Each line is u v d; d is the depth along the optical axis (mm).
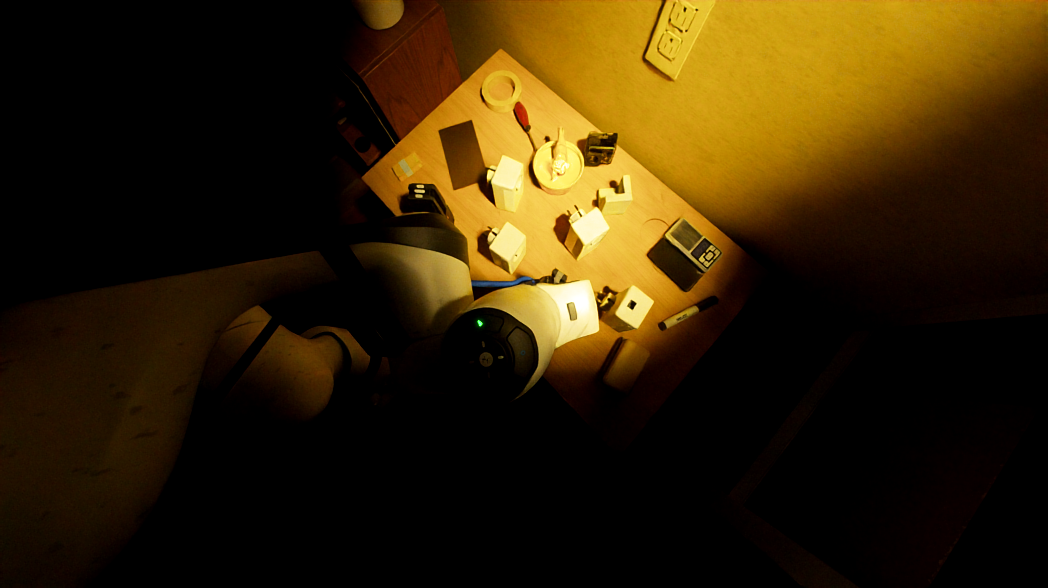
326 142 1676
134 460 113
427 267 230
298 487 1055
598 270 595
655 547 1198
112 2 1527
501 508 1259
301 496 1089
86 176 1204
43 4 1455
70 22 1533
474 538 1242
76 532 99
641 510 1226
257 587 986
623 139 647
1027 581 274
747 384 714
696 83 453
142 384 116
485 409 1341
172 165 1701
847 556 340
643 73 506
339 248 187
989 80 265
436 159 667
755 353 835
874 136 346
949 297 400
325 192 1607
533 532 1234
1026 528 282
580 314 313
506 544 1231
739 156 481
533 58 683
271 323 218
